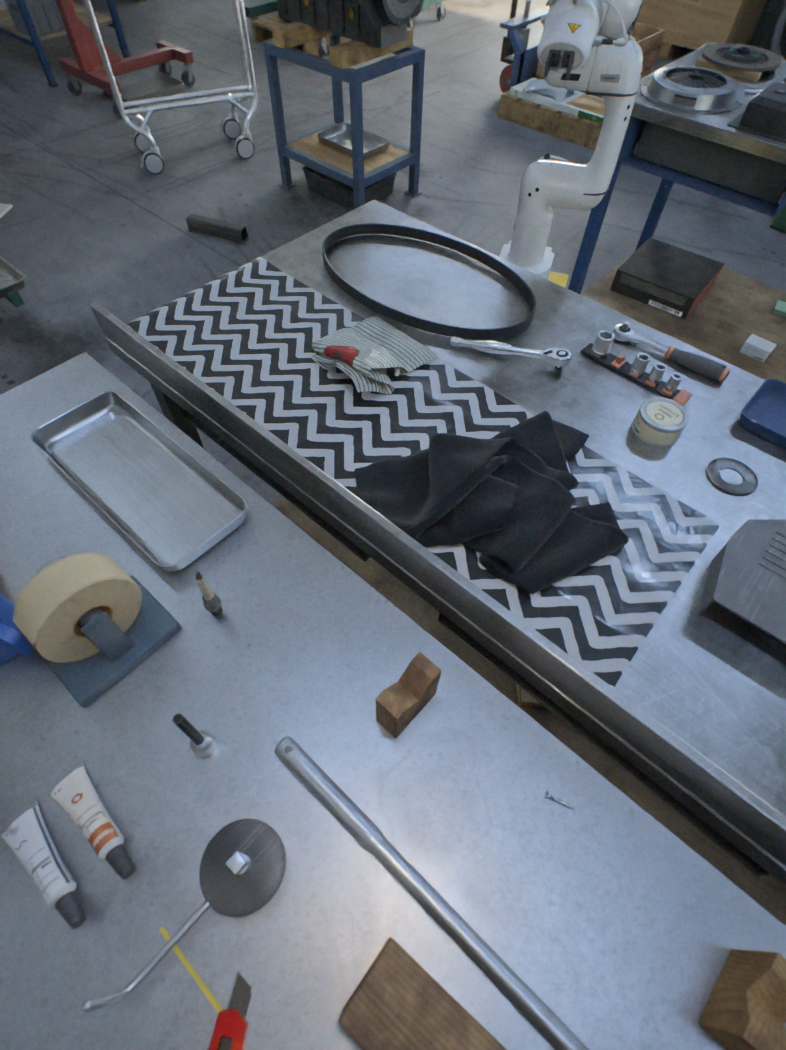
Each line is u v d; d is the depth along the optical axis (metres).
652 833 0.553
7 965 0.487
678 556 0.724
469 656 1.279
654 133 1.744
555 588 0.695
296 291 1.051
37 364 2.226
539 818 0.559
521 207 1.213
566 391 0.905
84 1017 0.468
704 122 1.562
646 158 1.799
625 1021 0.472
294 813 0.558
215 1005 0.474
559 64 0.808
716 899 0.522
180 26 4.698
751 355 1.997
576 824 0.556
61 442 0.833
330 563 0.725
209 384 0.900
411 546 0.658
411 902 0.517
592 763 1.151
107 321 0.909
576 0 0.771
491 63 4.294
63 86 3.899
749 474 0.808
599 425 0.862
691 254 2.230
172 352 0.944
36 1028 0.464
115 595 0.587
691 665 0.642
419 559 0.661
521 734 0.605
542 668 0.617
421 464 0.799
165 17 4.833
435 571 0.651
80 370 0.931
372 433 0.844
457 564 0.714
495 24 4.858
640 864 0.537
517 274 1.057
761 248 2.809
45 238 2.763
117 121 3.575
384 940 0.501
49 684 0.629
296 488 0.790
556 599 0.687
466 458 0.750
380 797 0.568
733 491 0.789
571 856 0.540
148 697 0.622
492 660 0.826
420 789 0.572
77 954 0.492
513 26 3.497
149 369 0.912
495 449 0.765
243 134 3.218
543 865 0.536
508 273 1.073
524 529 0.705
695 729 0.601
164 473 0.802
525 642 0.608
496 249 2.767
